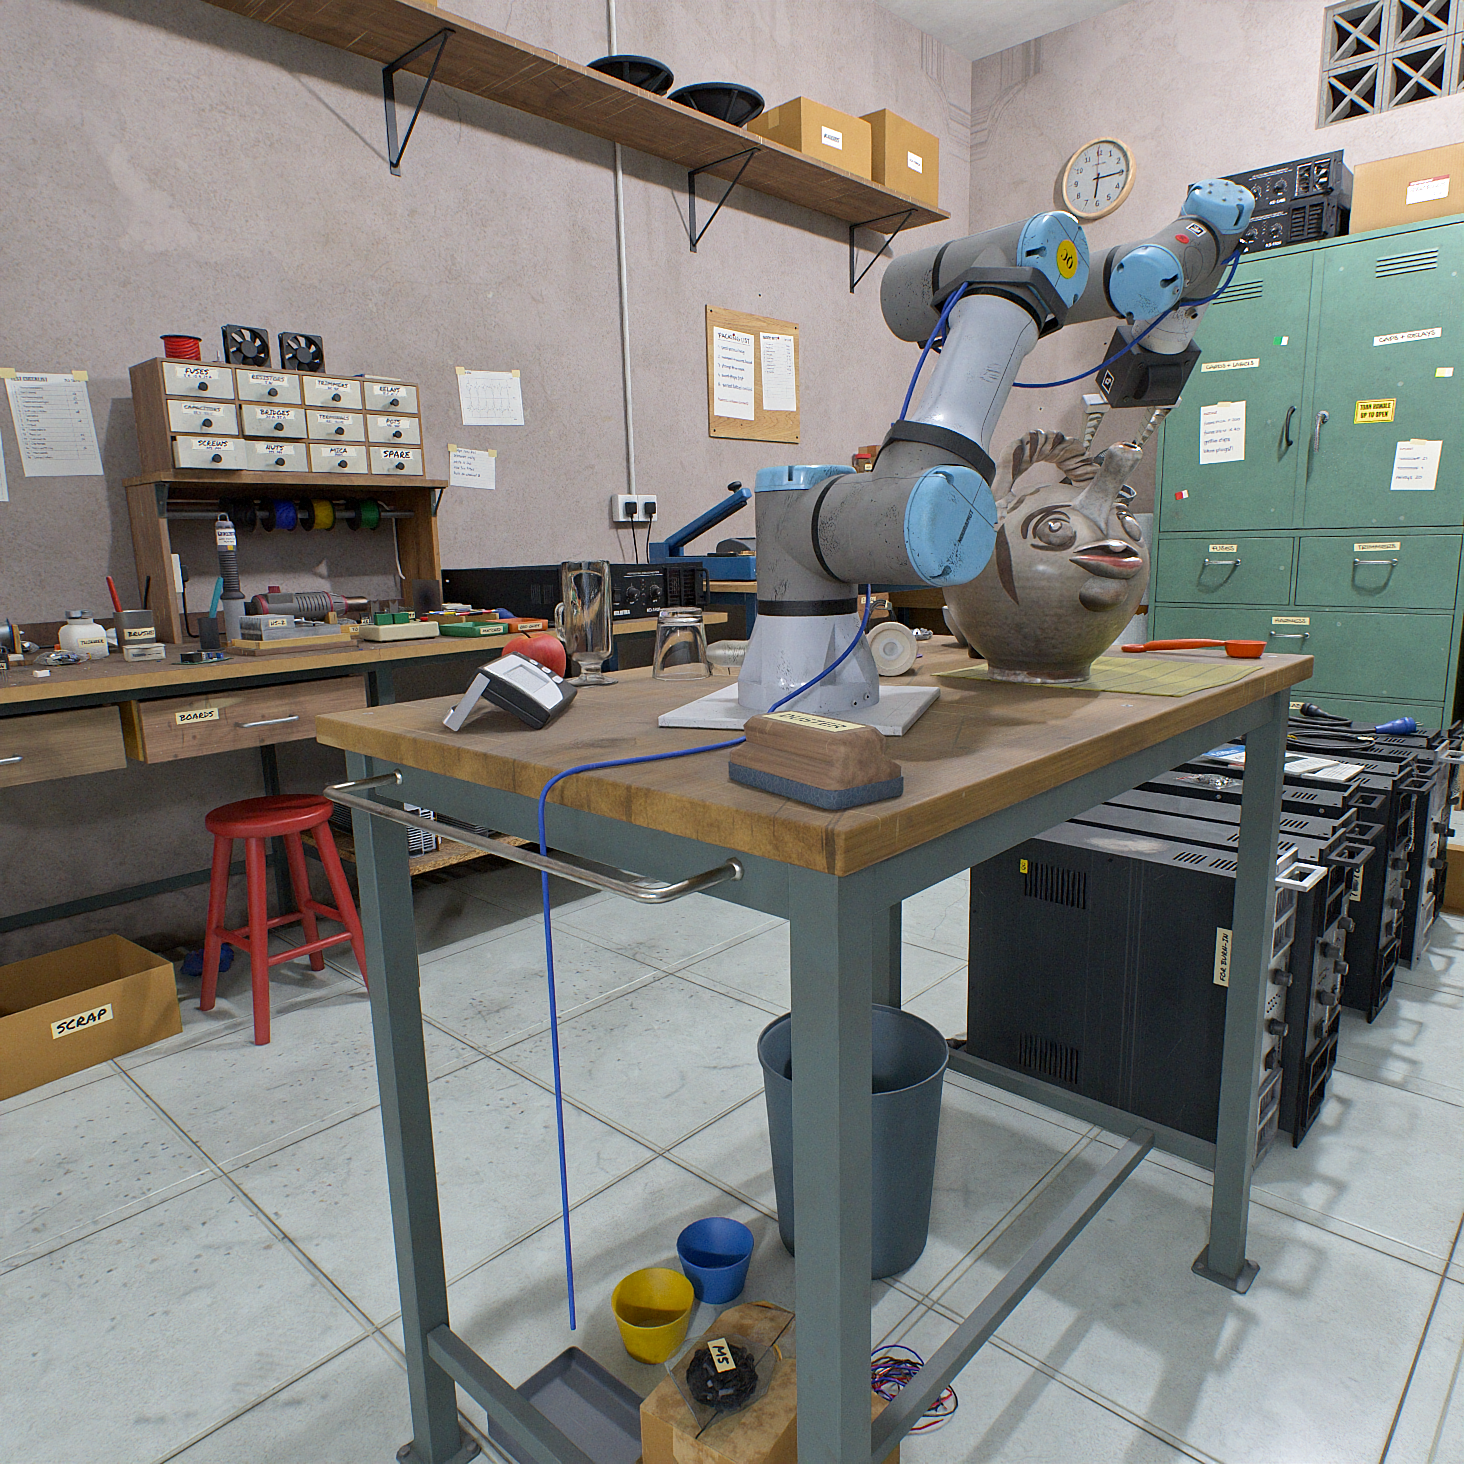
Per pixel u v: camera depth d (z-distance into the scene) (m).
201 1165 1.678
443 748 0.818
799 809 0.596
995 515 0.786
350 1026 2.150
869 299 4.392
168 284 2.420
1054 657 1.022
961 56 4.689
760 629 0.894
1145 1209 1.512
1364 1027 2.038
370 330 2.792
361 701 2.128
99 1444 1.158
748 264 3.831
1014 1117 1.757
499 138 3.013
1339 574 3.631
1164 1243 1.439
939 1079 1.367
